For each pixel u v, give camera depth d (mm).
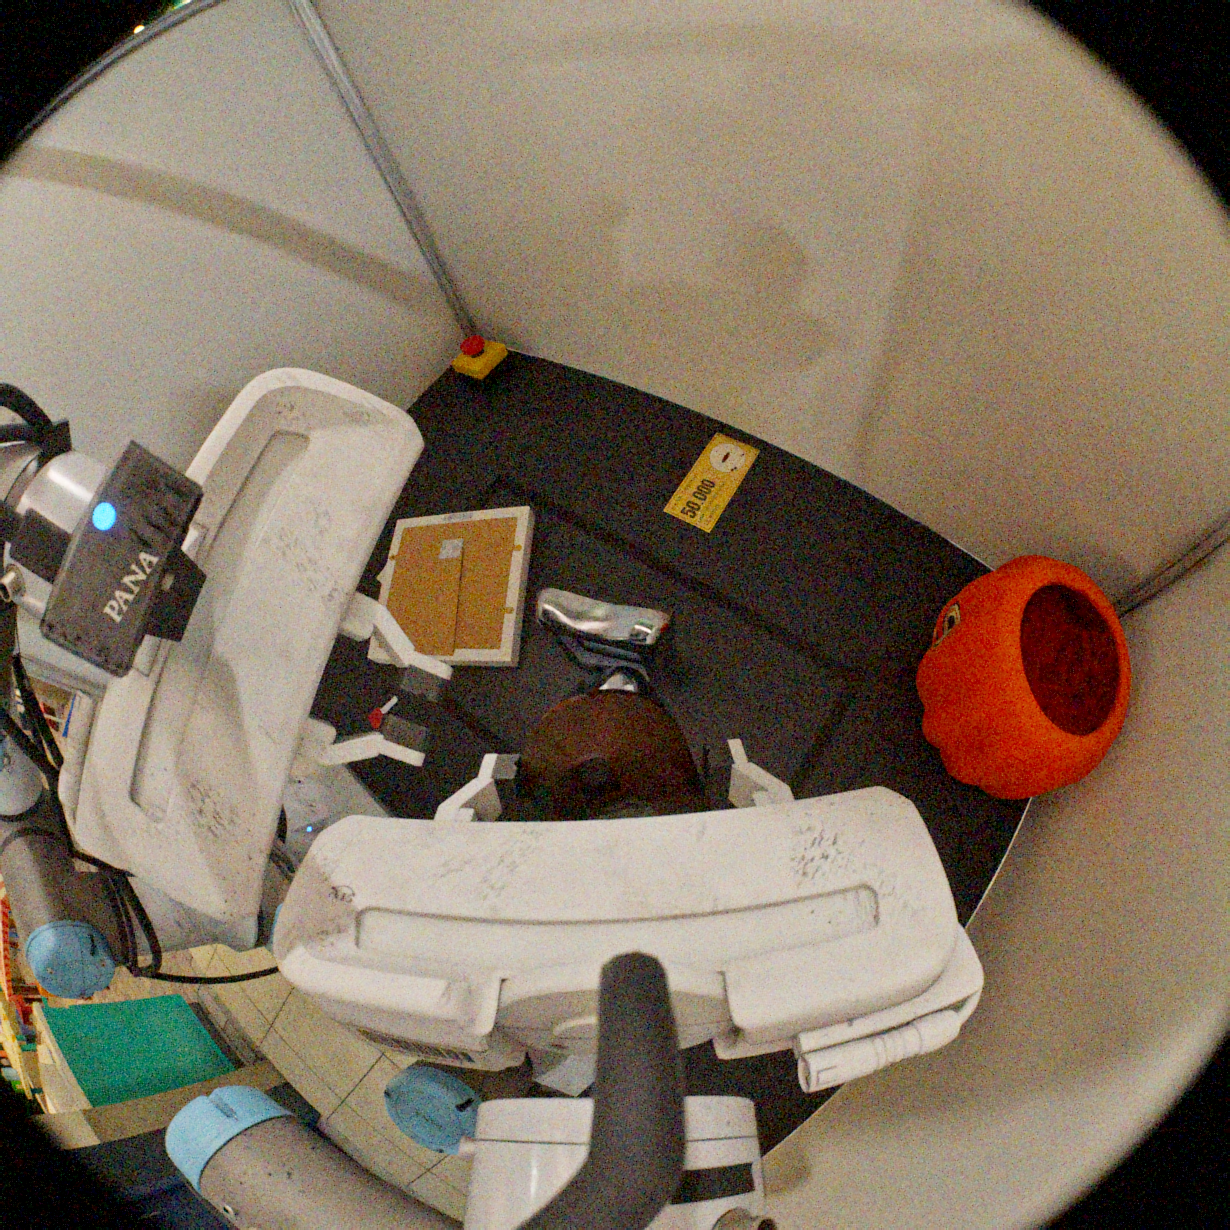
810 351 438
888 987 80
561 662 568
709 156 289
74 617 54
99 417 342
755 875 120
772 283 389
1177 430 169
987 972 278
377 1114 959
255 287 436
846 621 517
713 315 477
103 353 304
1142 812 197
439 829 145
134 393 372
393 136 392
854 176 234
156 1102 482
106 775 97
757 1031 82
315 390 146
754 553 567
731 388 570
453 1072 258
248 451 135
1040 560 312
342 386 153
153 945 141
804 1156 257
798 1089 338
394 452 167
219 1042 1065
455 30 211
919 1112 199
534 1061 335
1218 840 96
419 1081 237
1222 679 146
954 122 136
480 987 92
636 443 655
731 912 112
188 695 121
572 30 196
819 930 102
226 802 122
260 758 131
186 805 113
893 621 504
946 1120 165
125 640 63
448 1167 852
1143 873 161
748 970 94
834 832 128
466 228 535
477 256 587
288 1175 54
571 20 185
